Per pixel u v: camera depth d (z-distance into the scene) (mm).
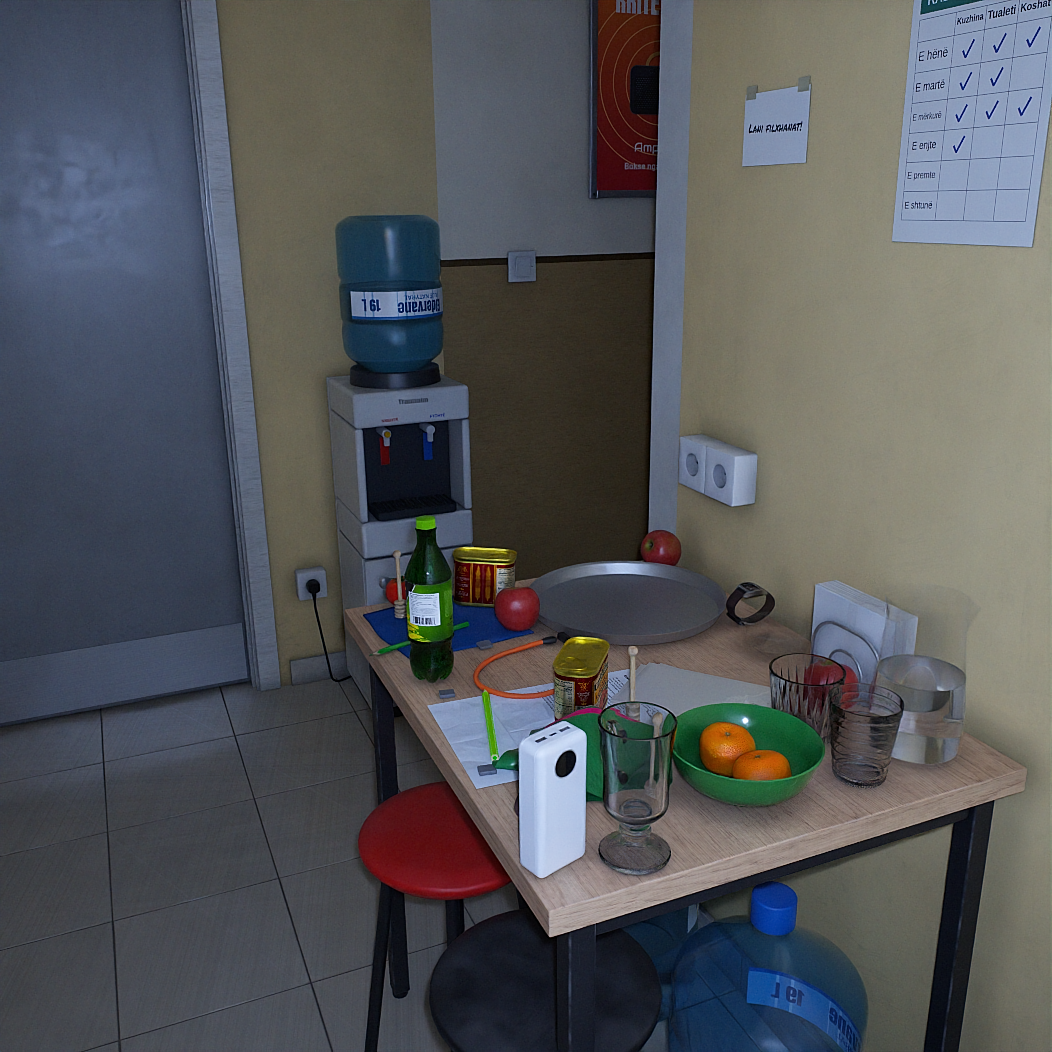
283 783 2523
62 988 1870
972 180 1141
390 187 2759
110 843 2295
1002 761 1168
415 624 1345
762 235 1505
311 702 2930
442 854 1488
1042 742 1155
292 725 2804
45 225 2514
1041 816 1170
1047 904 1178
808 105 1374
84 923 2039
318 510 2927
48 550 2724
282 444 2834
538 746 938
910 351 1263
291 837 2307
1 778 2564
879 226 1284
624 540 3370
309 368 2806
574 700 1231
